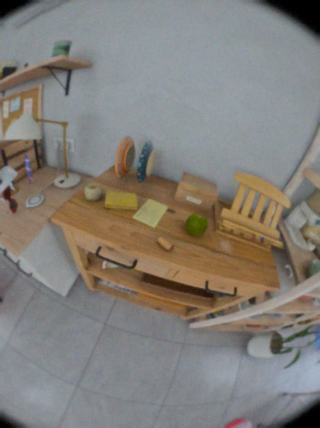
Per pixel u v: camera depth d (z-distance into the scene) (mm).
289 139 387
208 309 673
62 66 316
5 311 625
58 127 646
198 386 505
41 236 529
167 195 601
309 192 485
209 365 653
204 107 446
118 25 193
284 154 443
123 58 344
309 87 163
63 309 831
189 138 559
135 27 205
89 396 361
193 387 501
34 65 230
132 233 422
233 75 304
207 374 589
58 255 707
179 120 516
